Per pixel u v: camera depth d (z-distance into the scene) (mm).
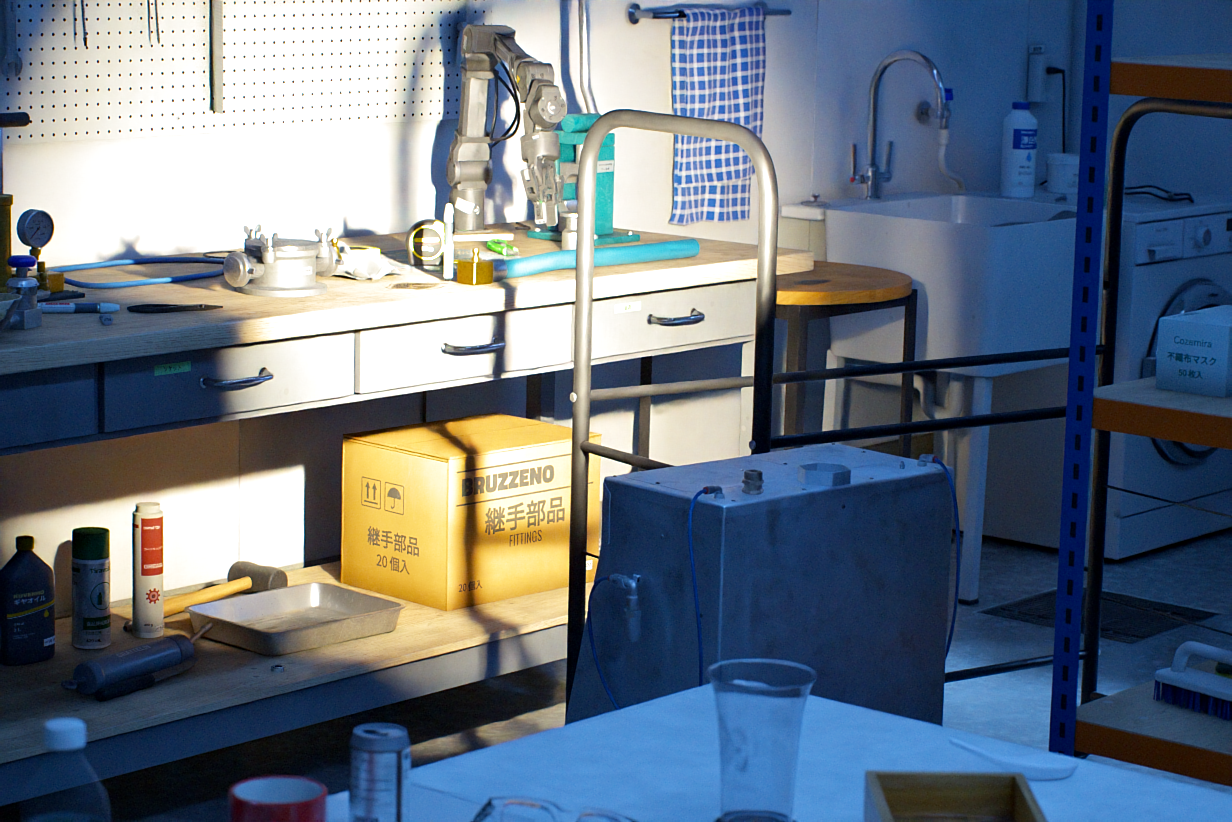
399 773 2717
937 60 7655
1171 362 3967
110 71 5570
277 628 5525
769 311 4482
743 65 6901
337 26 5998
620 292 5598
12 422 4617
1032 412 4836
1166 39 7944
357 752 2713
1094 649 5678
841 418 7538
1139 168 8042
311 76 5962
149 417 4829
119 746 4888
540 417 6458
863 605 4078
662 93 6837
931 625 4180
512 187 6492
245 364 4974
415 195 6267
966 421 4754
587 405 4907
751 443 4518
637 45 6748
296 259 5186
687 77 6749
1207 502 7720
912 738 3135
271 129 5932
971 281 6840
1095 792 2960
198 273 5373
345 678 5271
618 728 3145
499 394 6548
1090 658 5681
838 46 7325
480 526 5730
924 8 7581
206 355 4906
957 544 4145
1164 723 3975
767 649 3962
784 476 4070
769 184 4453
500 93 6424
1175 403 3868
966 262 6840
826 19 7274
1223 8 7823
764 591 3942
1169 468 7542
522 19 6447
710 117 6844
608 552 4043
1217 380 3929
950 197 7492
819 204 7139
